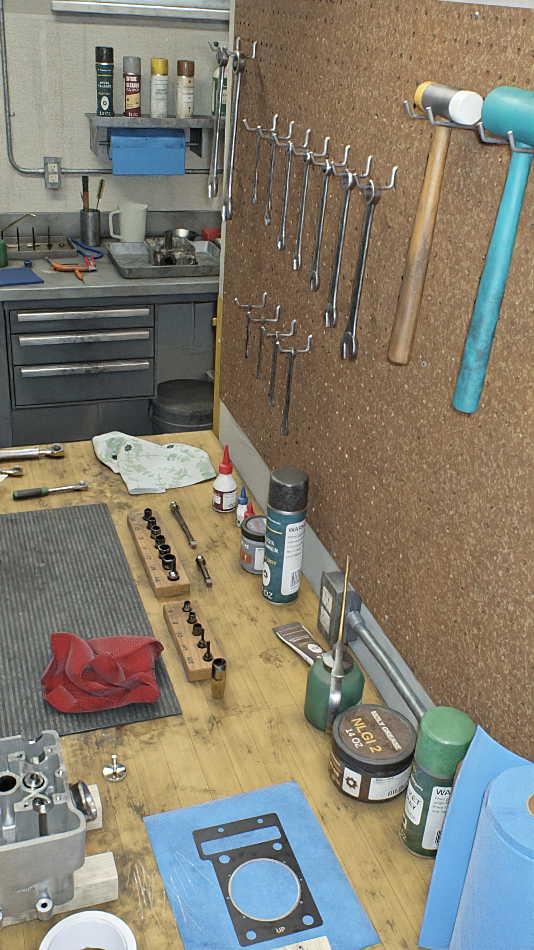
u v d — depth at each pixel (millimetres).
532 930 852
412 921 1064
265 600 1595
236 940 1029
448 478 1123
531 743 1008
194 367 4108
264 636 1510
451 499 1121
